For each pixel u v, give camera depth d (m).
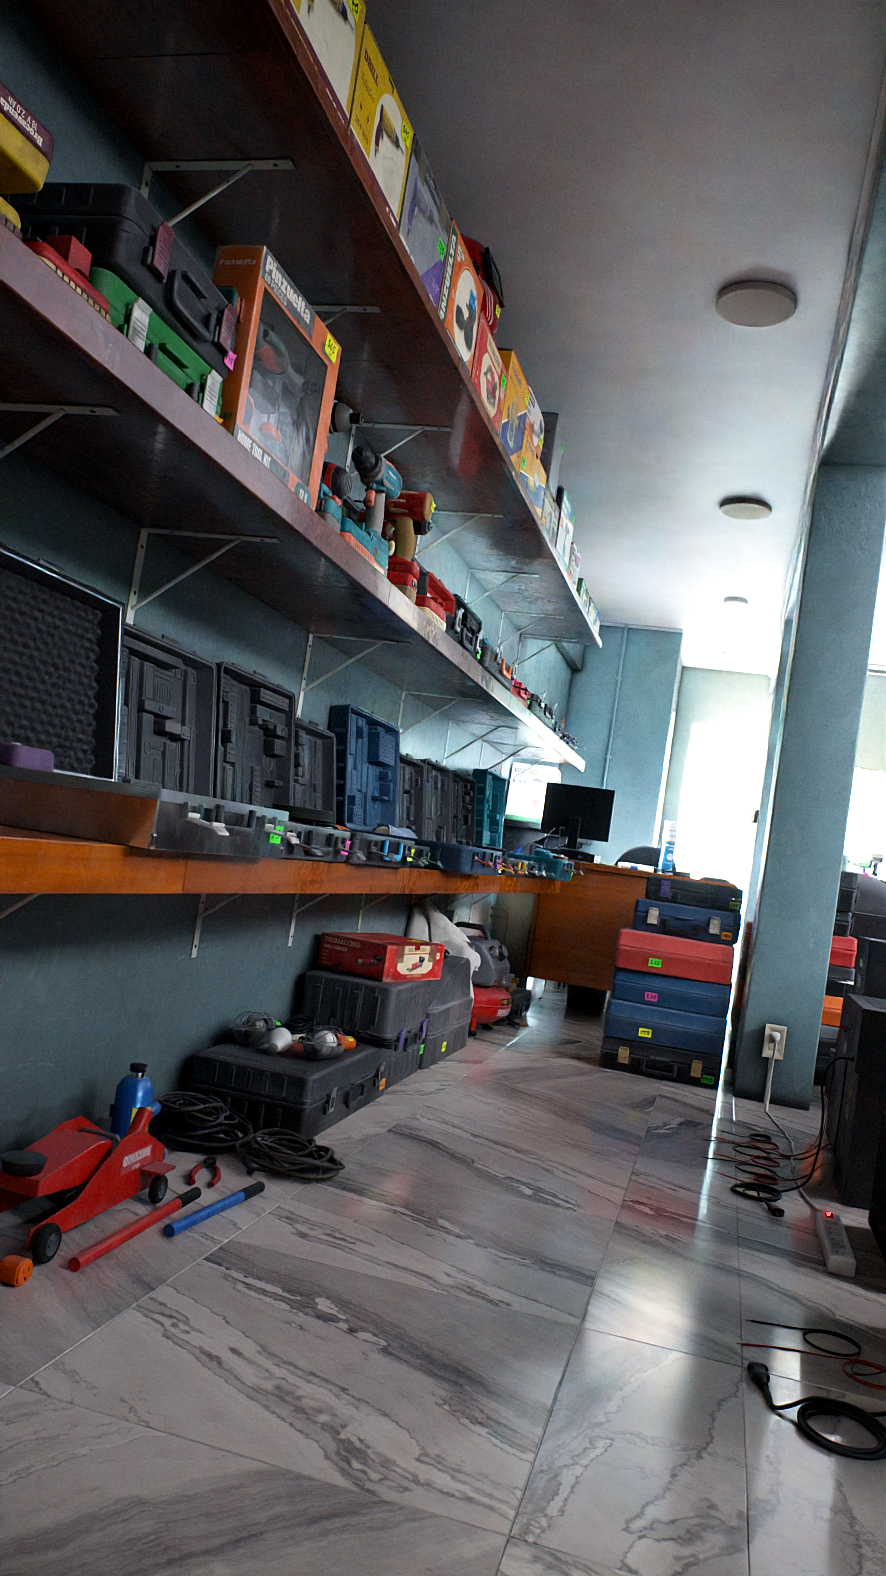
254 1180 2.254
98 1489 1.162
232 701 2.586
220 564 2.393
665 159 2.732
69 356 1.376
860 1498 1.370
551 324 3.660
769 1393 1.602
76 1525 1.098
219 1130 2.397
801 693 4.046
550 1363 1.622
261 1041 2.823
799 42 2.290
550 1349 1.669
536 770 6.043
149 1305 1.614
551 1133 3.030
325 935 3.390
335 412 2.116
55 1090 2.144
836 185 2.730
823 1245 2.314
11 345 1.368
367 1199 2.241
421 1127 2.885
